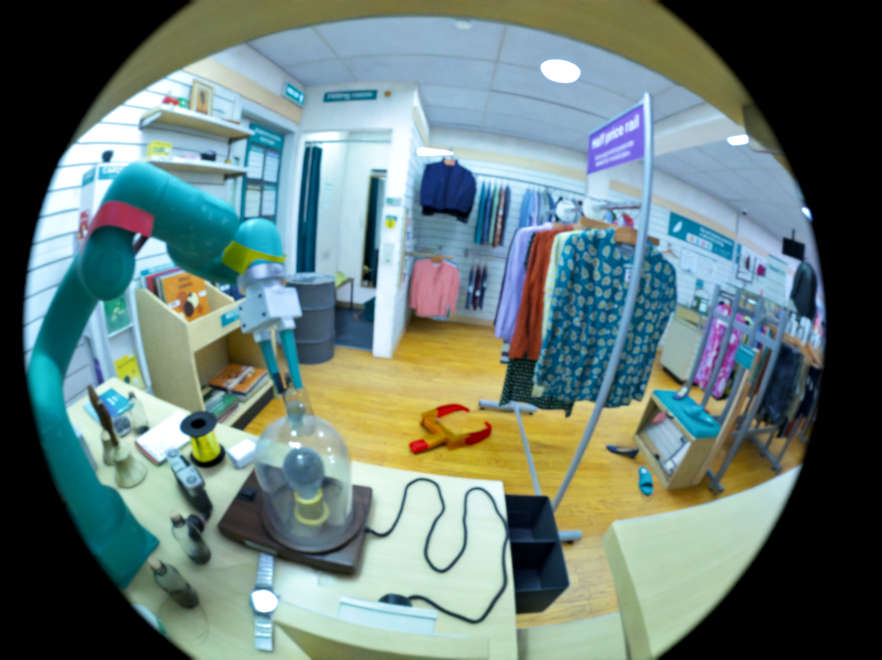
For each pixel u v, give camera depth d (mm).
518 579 436
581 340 975
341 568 321
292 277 2728
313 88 2293
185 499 367
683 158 2543
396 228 2672
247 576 284
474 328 4217
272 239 422
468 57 1706
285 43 1430
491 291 4210
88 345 710
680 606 102
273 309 397
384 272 2804
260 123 1983
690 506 1267
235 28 73
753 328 1235
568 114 2387
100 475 311
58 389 170
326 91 2301
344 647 141
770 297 1141
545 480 1645
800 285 1177
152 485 361
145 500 325
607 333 955
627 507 1377
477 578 343
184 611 186
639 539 181
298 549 322
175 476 373
